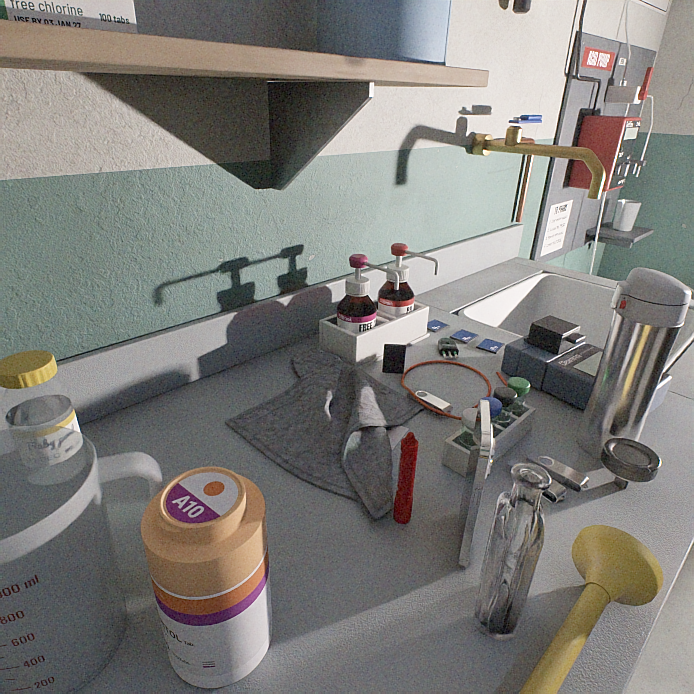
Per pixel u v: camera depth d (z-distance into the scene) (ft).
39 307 1.828
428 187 3.247
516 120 3.180
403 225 3.198
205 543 0.983
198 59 1.233
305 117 2.052
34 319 1.830
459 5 2.860
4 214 1.652
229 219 2.269
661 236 5.782
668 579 1.451
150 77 1.826
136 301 2.087
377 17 1.799
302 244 2.638
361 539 1.553
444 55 2.001
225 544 0.986
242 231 2.342
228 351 2.458
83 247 1.864
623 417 1.828
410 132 2.938
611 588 1.263
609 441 1.800
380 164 2.851
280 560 1.475
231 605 1.035
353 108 1.855
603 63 4.332
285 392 2.275
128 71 1.498
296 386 2.291
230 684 1.162
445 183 3.366
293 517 1.627
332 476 1.787
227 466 1.841
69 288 1.879
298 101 2.052
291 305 2.655
